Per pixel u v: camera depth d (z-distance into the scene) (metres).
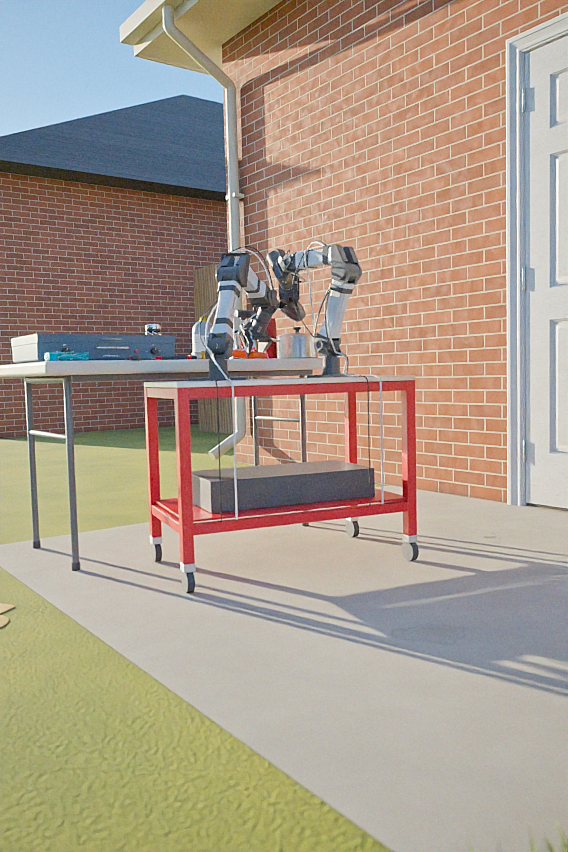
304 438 3.071
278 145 4.782
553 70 3.154
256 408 3.353
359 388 2.364
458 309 3.659
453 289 3.676
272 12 4.743
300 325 4.714
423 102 3.757
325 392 2.317
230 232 5.157
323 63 4.369
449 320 3.710
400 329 3.993
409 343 3.945
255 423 3.356
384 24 3.945
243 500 2.313
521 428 3.392
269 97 4.829
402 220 3.929
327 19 4.315
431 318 3.807
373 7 4.003
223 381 2.181
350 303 4.310
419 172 3.810
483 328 3.541
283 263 2.637
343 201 4.303
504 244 3.413
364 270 4.195
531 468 3.372
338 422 4.469
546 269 3.243
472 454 3.645
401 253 3.951
